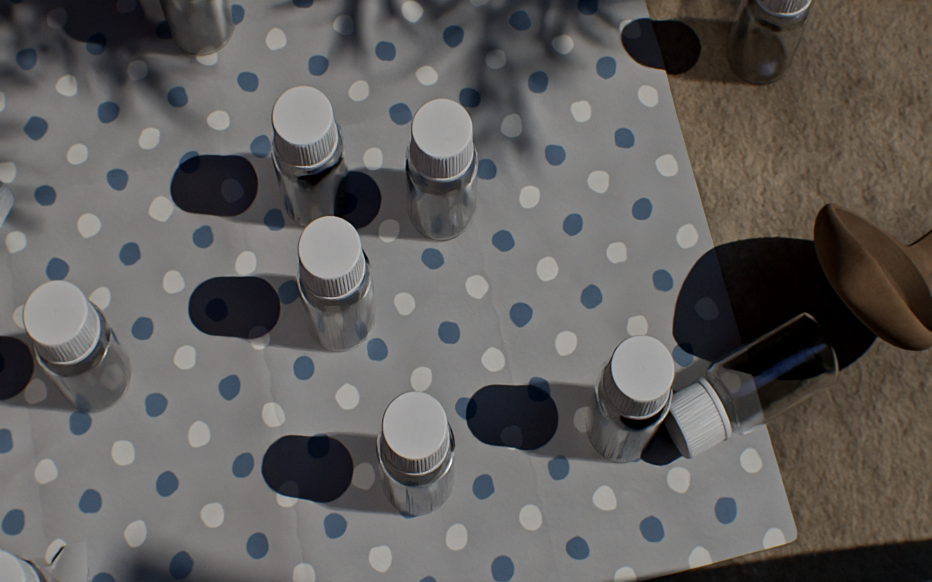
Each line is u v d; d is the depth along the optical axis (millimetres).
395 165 739
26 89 747
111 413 696
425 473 627
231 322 710
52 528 677
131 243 723
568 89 751
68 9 764
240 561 675
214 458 690
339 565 675
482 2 770
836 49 767
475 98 747
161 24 762
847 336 717
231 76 753
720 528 685
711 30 769
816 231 667
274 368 703
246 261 719
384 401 700
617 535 682
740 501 689
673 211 735
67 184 729
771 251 730
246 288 715
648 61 758
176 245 723
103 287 716
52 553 673
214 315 712
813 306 721
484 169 739
